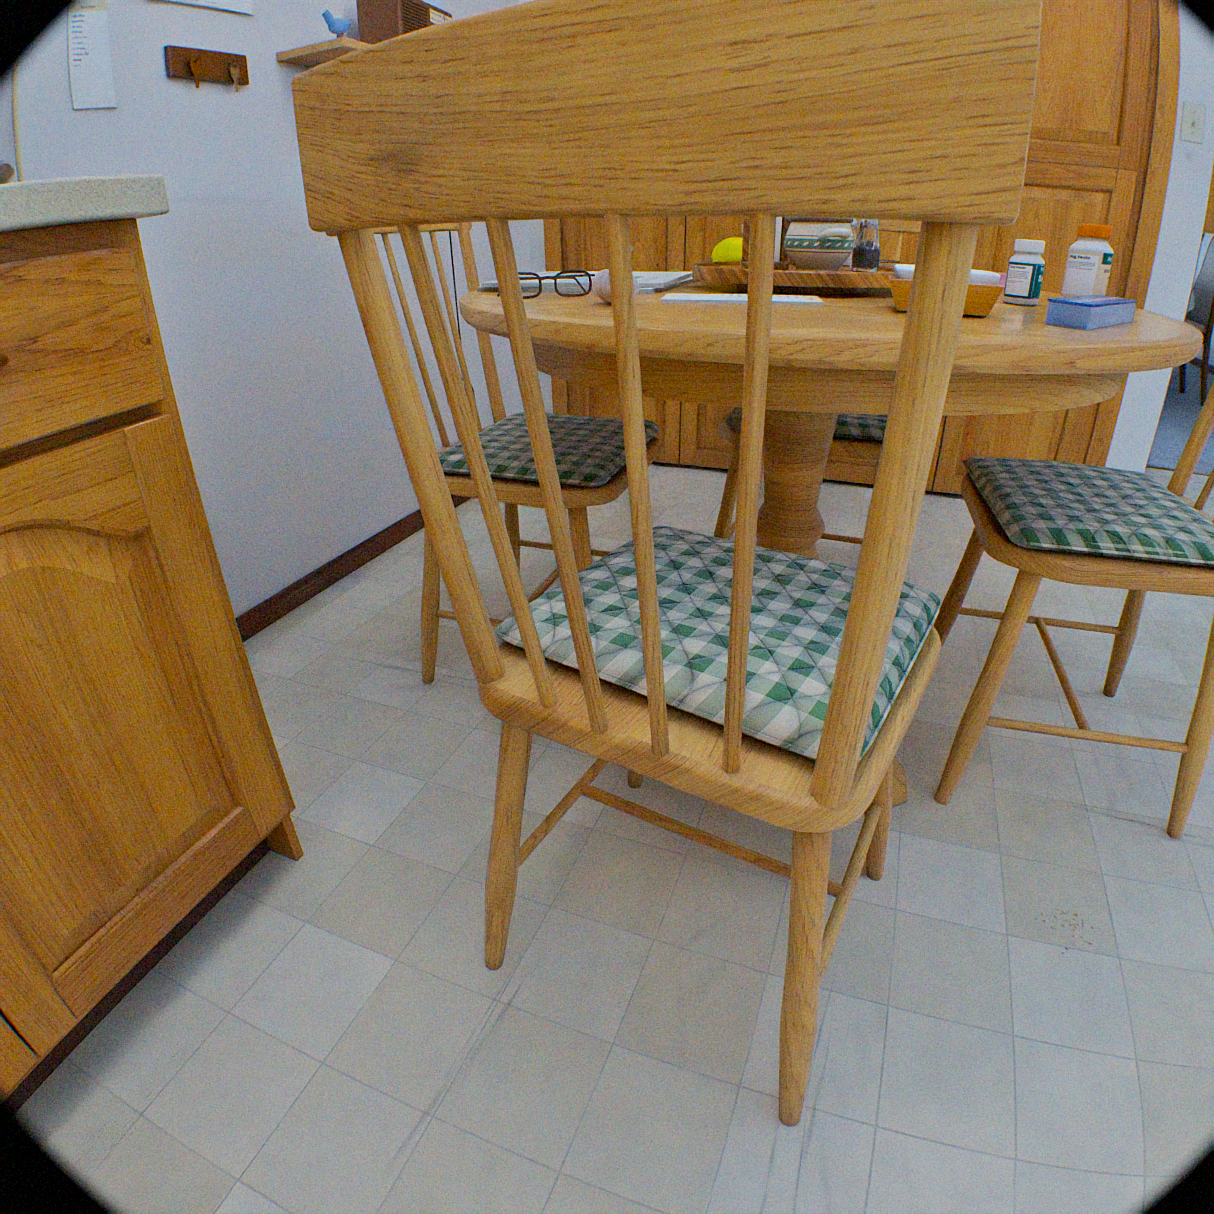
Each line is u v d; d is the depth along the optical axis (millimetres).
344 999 826
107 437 621
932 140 262
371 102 369
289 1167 646
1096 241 917
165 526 698
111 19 991
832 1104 714
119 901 701
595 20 287
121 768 685
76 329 571
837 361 603
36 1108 648
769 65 269
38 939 610
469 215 363
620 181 315
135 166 1132
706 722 605
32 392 545
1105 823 1061
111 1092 690
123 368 623
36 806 598
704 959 882
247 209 1385
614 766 1208
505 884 793
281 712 1345
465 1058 765
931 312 304
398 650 1544
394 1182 642
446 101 340
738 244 1218
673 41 278
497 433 1330
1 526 539
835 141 273
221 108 1266
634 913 946
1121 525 913
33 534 575
